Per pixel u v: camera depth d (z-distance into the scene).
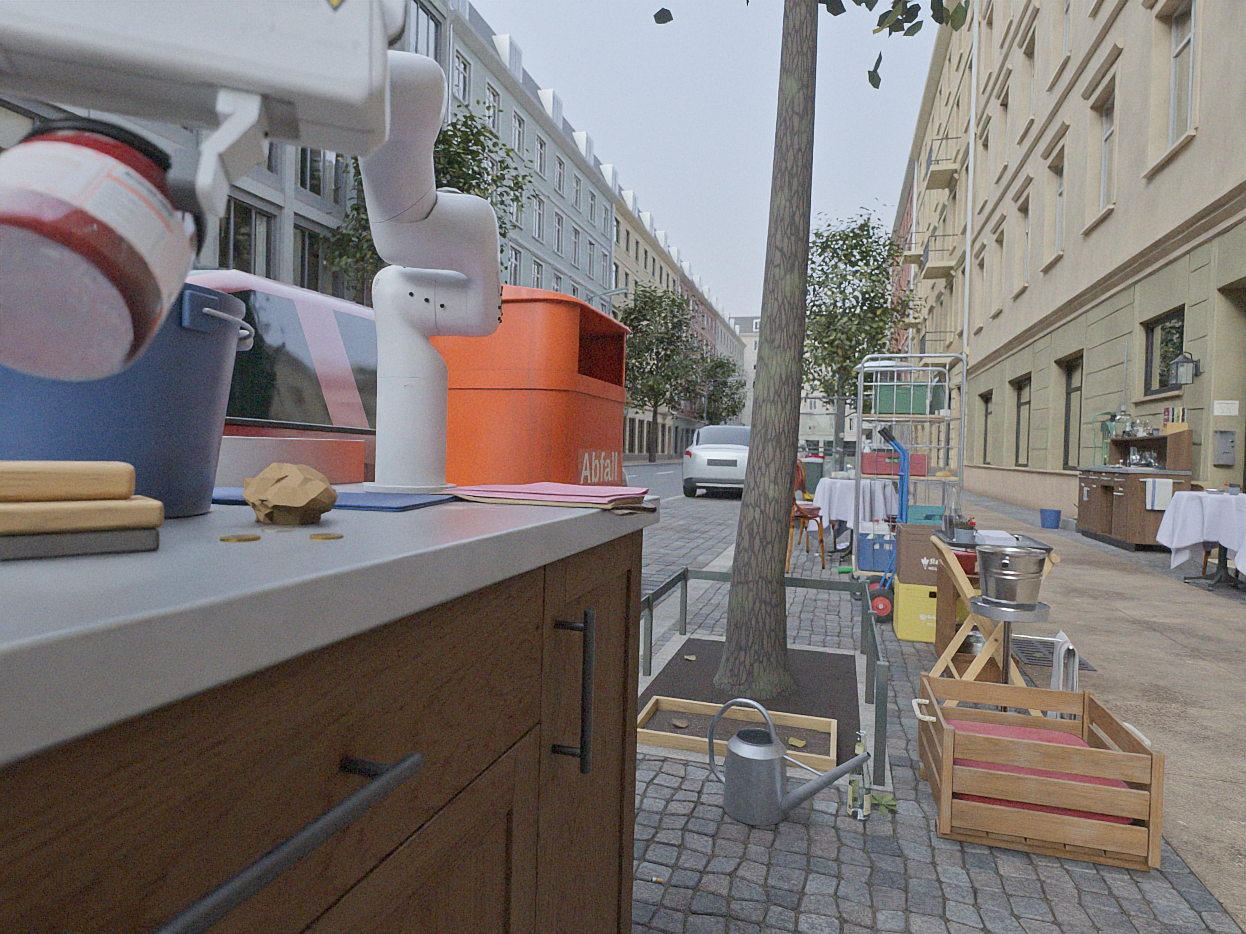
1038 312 14.028
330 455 1.096
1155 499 7.508
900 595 3.710
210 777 0.325
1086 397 11.006
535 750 0.682
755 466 2.854
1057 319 12.437
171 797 0.306
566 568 0.747
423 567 0.452
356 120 0.284
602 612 0.887
